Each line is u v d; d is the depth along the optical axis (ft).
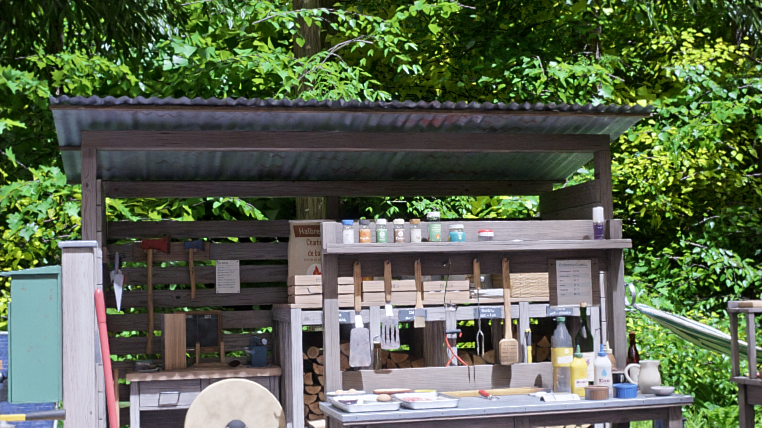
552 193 23.133
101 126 19.123
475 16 41.944
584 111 20.140
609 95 31.241
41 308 9.650
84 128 19.251
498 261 13.808
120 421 21.374
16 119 40.696
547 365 13.849
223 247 22.127
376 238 13.220
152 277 21.752
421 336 22.430
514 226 13.904
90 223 18.704
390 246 13.131
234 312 22.068
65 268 10.057
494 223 13.846
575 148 20.890
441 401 11.935
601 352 12.982
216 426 13.542
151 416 21.329
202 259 21.938
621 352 13.981
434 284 20.304
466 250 13.346
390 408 11.831
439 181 23.382
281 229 22.430
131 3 40.903
